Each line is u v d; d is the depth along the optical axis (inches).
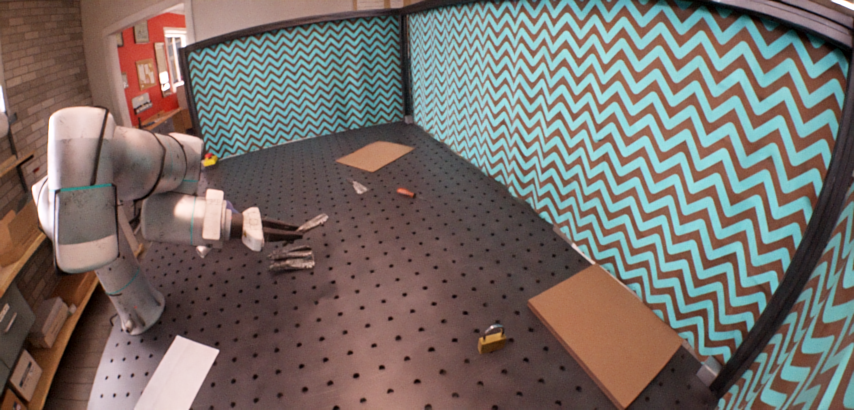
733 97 12.46
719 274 15.65
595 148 26.00
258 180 47.85
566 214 32.17
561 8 25.05
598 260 28.08
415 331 22.98
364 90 66.76
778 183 10.39
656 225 21.32
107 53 71.62
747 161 12.47
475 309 24.68
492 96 40.30
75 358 40.02
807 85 7.00
